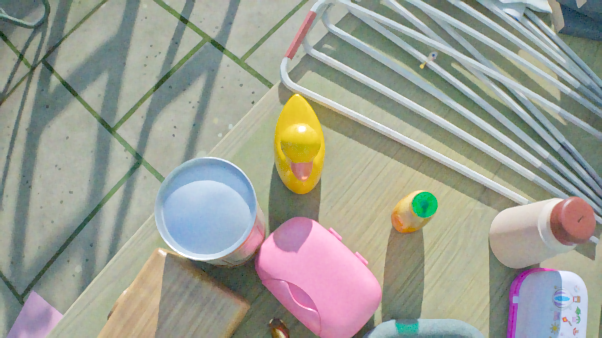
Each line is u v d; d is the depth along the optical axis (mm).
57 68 1352
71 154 1265
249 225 290
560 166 408
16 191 1227
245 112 1311
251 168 410
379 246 391
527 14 466
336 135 421
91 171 1250
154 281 311
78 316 366
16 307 1125
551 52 430
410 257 388
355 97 433
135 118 1301
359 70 442
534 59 453
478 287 381
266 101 430
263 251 358
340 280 344
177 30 1394
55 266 1165
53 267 1164
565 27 451
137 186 1240
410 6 467
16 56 1368
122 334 299
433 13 436
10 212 1207
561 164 411
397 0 469
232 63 1359
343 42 450
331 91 434
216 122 1301
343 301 340
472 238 394
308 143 344
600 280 382
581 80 424
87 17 1413
